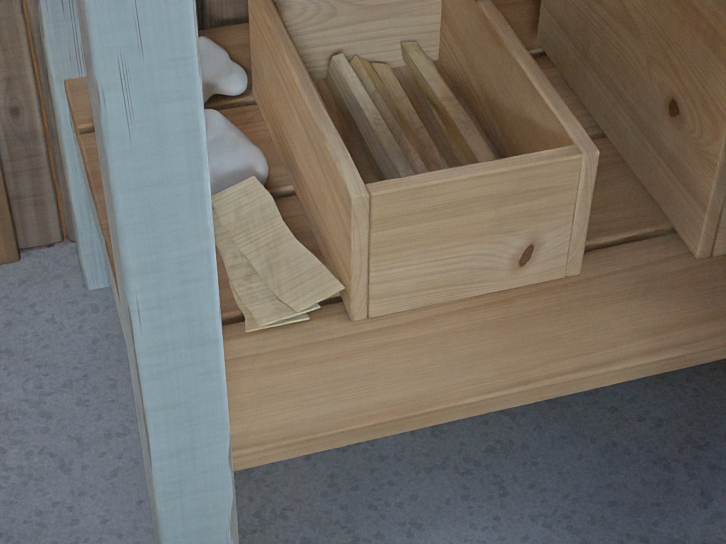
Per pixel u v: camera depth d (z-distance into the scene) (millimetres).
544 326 941
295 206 1033
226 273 977
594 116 1115
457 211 903
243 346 924
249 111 1122
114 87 644
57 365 1240
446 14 1118
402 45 1121
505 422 1195
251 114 1119
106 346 1258
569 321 945
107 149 667
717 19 899
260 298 939
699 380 1235
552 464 1161
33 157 1287
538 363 915
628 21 1023
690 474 1155
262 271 943
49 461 1157
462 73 1108
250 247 953
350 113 1083
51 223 1343
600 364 915
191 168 688
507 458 1166
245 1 1246
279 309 928
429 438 1181
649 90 1012
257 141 1092
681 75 961
